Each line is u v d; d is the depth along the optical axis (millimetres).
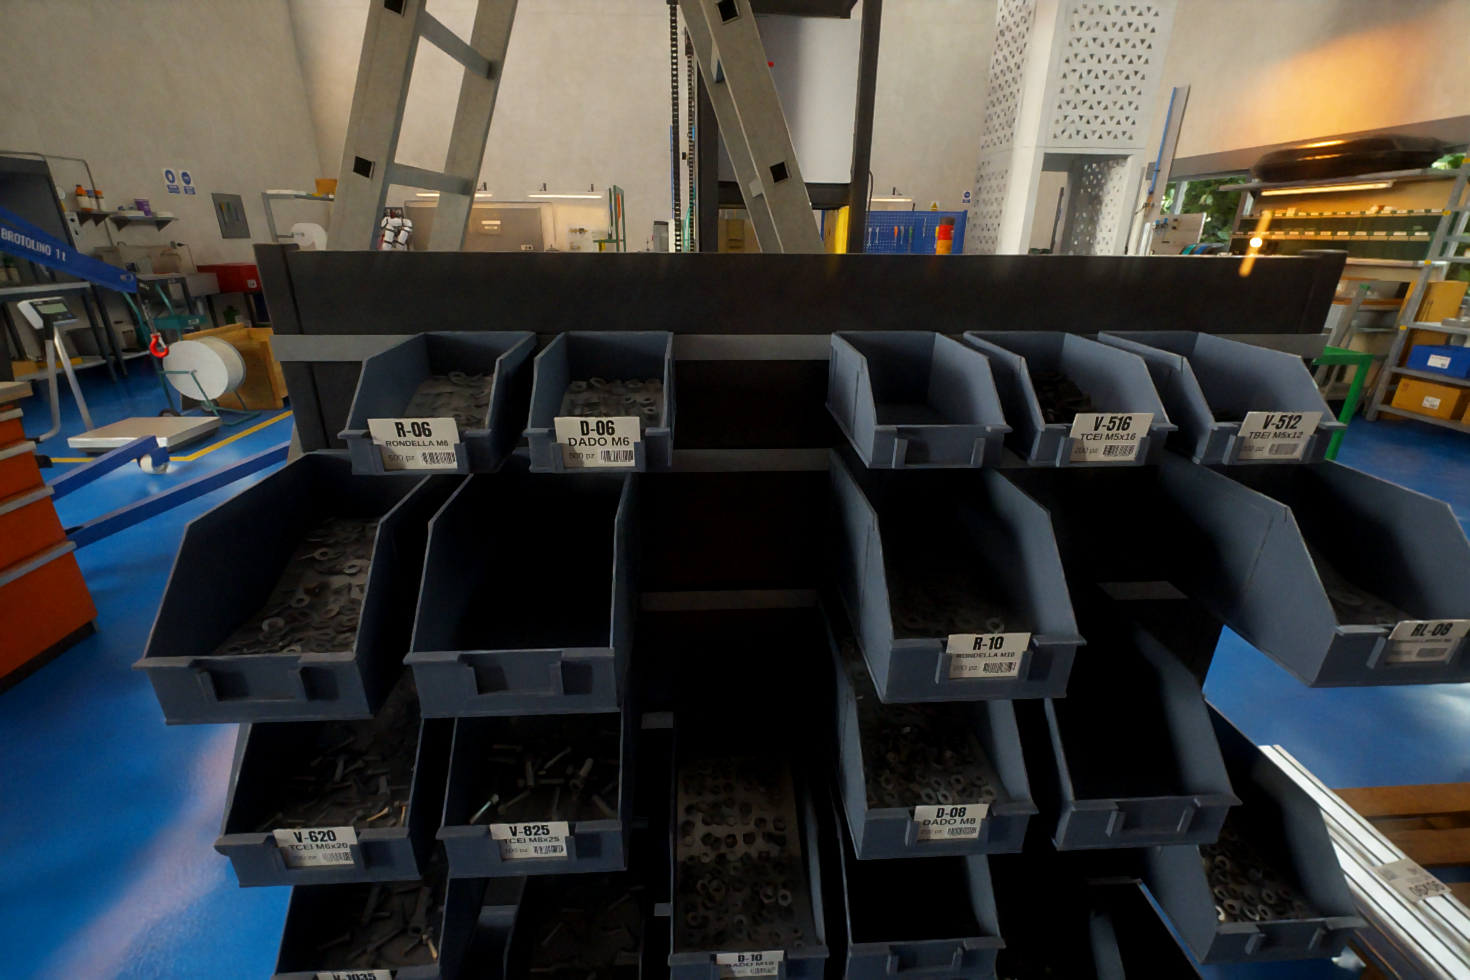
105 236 6753
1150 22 3507
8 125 5807
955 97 10841
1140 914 912
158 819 1585
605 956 760
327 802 554
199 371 4614
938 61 10635
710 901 658
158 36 7461
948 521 695
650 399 580
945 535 701
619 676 489
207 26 8223
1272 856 702
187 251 7848
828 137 3482
